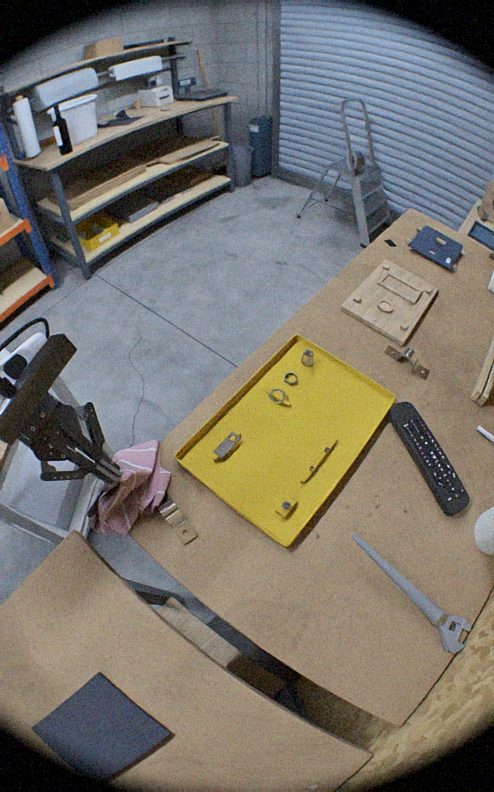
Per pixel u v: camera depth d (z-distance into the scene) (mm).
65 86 1397
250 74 2224
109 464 475
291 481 557
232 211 2582
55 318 2030
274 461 575
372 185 2182
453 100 1441
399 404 602
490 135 1457
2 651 390
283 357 682
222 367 1797
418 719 322
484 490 532
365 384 648
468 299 781
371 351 691
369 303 745
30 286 2025
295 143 2548
